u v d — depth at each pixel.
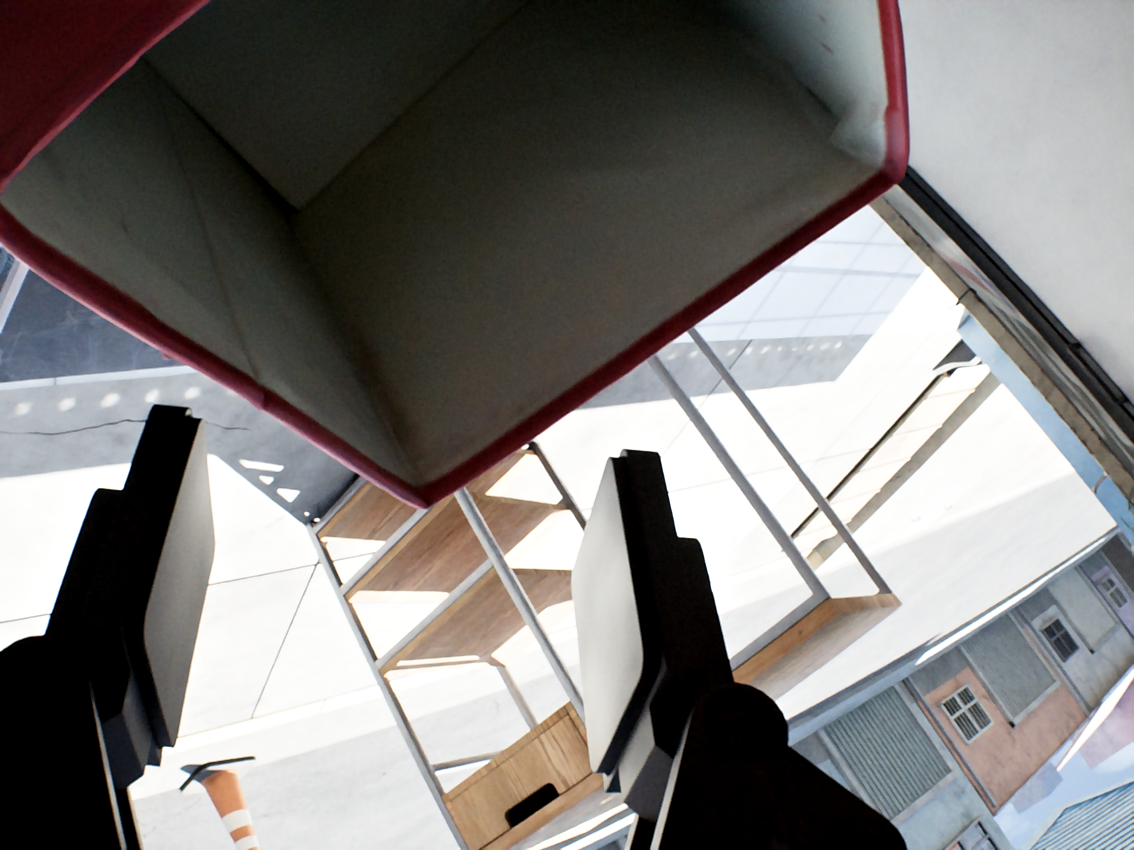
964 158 1.525
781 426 3.595
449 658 2.291
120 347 0.618
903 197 2.294
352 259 0.490
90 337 0.595
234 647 2.704
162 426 0.117
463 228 0.474
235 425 1.925
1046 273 1.441
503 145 0.488
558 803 1.859
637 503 0.126
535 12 0.520
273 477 2.144
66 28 0.202
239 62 0.441
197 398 1.797
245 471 2.068
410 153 0.508
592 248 0.449
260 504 2.200
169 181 0.343
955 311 3.633
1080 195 1.370
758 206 0.430
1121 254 1.332
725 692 0.108
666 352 2.656
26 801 0.078
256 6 0.427
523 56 0.509
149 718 0.108
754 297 2.667
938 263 1.519
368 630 3.105
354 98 0.494
